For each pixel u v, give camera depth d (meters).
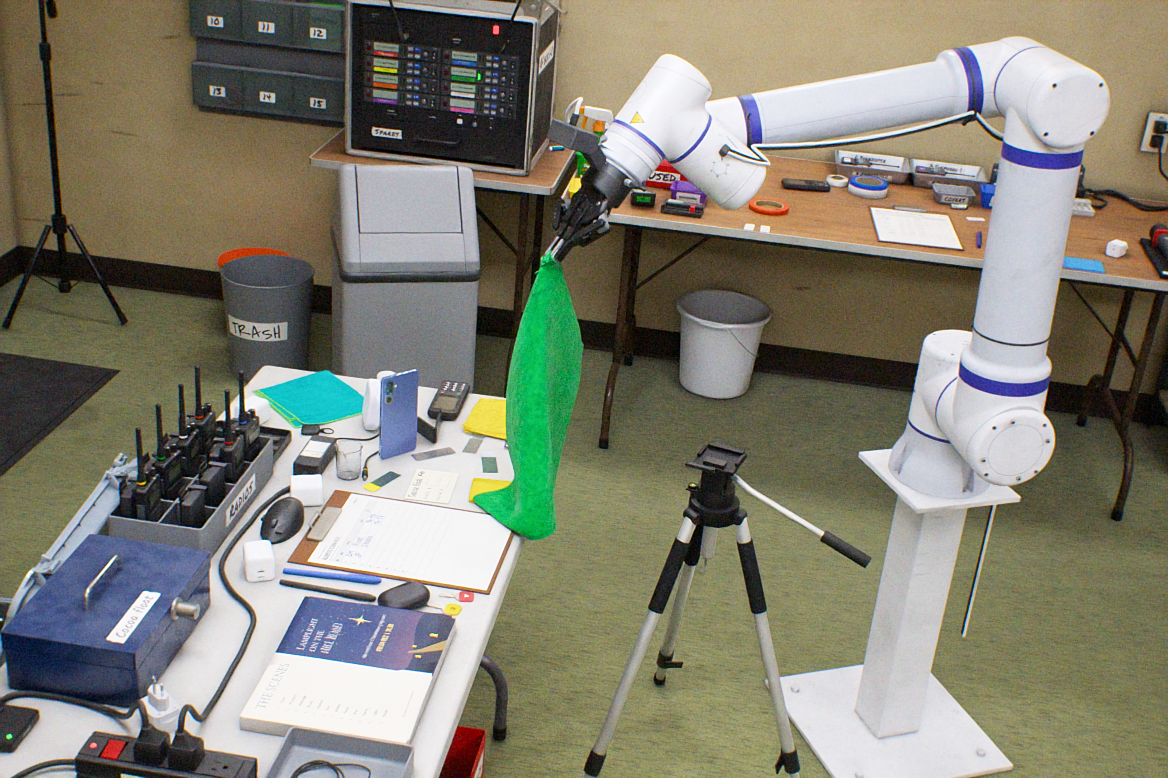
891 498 4.055
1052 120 2.277
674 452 4.202
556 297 2.267
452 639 2.035
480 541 2.271
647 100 2.203
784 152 4.458
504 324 4.841
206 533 2.131
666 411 4.446
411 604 2.075
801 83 4.361
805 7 4.266
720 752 2.997
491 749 2.947
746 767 2.961
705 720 3.089
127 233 4.909
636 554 3.676
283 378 2.754
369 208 3.630
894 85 2.405
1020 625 3.522
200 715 1.810
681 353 4.571
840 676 3.251
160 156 4.772
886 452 2.919
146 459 2.220
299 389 2.706
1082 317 4.539
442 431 2.609
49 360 4.415
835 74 4.335
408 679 1.909
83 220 4.913
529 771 2.896
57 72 4.700
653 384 4.617
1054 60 2.298
